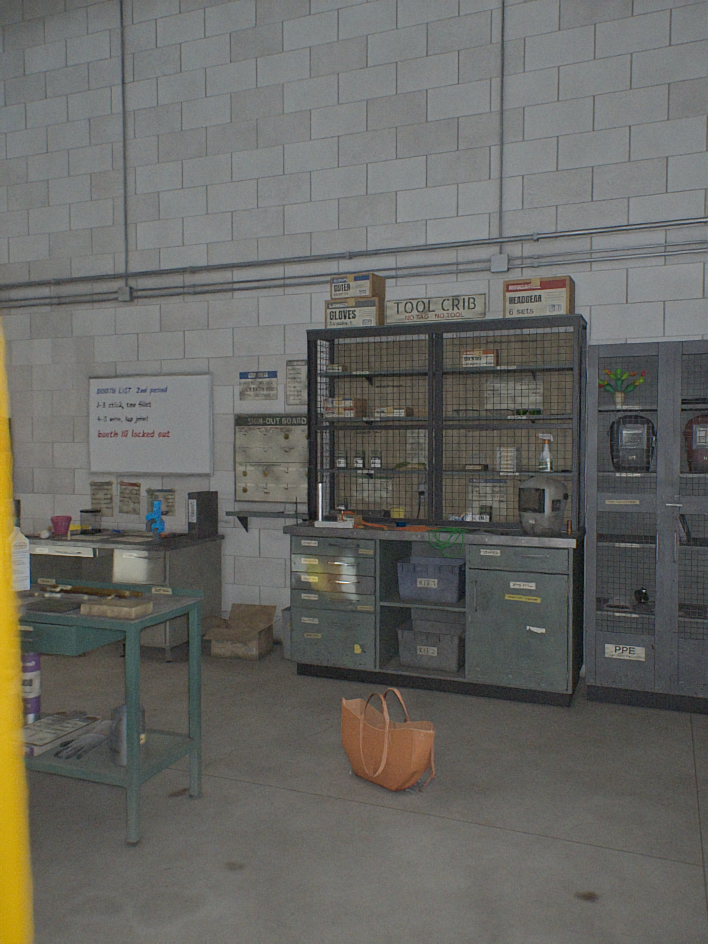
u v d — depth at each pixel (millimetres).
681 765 3503
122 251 5920
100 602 2902
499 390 4908
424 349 5077
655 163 4550
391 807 3092
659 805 3120
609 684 4275
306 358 5397
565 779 3351
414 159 5071
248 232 5528
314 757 3577
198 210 5669
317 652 4709
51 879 2600
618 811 3067
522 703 4313
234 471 5598
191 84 5654
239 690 4536
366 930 2324
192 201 5685
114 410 5983
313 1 5290
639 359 4597
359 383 5249
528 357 4837
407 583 4620
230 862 2695
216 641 5237
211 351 5669
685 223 4450
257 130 5478
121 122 5883
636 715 4133
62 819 3007
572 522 4409
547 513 4183
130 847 2797
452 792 3224
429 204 5045
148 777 2874
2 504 6398
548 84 4754
